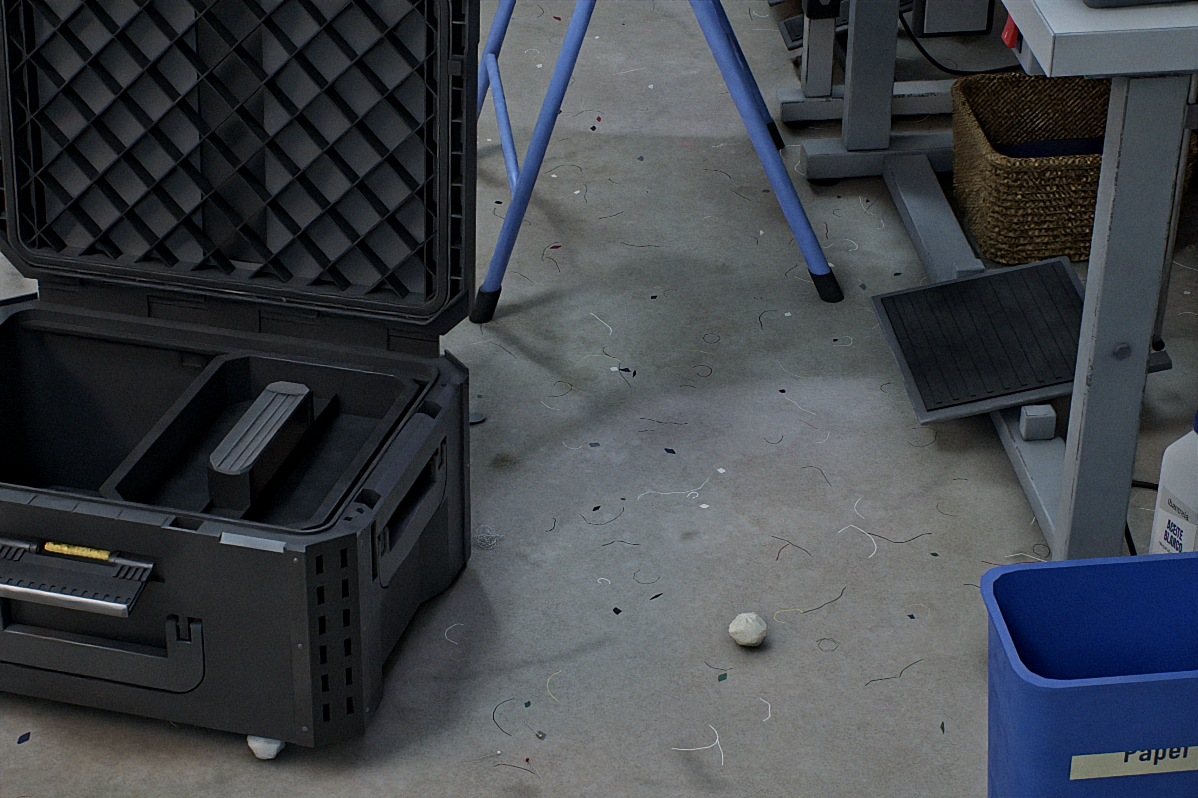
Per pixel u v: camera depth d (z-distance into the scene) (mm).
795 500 2879
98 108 2700
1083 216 3279
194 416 2640
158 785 2479
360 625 2427
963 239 3287
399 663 2636
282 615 2402
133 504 2422
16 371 2801
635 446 2968
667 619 2698
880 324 3093
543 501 2876
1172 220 2858
